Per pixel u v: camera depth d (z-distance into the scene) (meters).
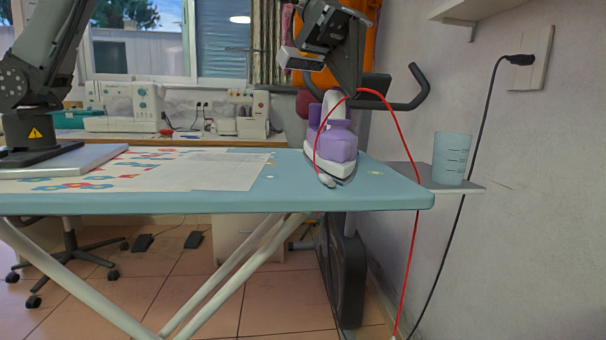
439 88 0.816
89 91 1.399
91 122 1.410
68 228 1.339
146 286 1.325
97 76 1.723
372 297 1.334
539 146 0.498
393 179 0.402
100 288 1.287
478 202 0.654
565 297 0.443
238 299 1.277
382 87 0.796
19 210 0.266
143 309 1.178
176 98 1.801
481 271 0.640
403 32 1.049
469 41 0.669
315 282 1.430
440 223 0.807
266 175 0.392
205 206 0.294
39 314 1.096
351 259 0.926
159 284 1.346
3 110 0.349
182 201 0.290
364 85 0.785
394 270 1.114
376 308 1.261
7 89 0.343
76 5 0.334
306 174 0.408
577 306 0.423
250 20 1.667
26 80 0.344
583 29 0.416
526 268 0.520
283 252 1.572
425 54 0.893
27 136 0.372
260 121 1.498
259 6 1.587
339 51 0.366
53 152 0.393
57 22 0.344
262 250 0.439
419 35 0.930
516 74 0.537
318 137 0.436
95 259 1.346
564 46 0.448
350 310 0.957
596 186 0.401
